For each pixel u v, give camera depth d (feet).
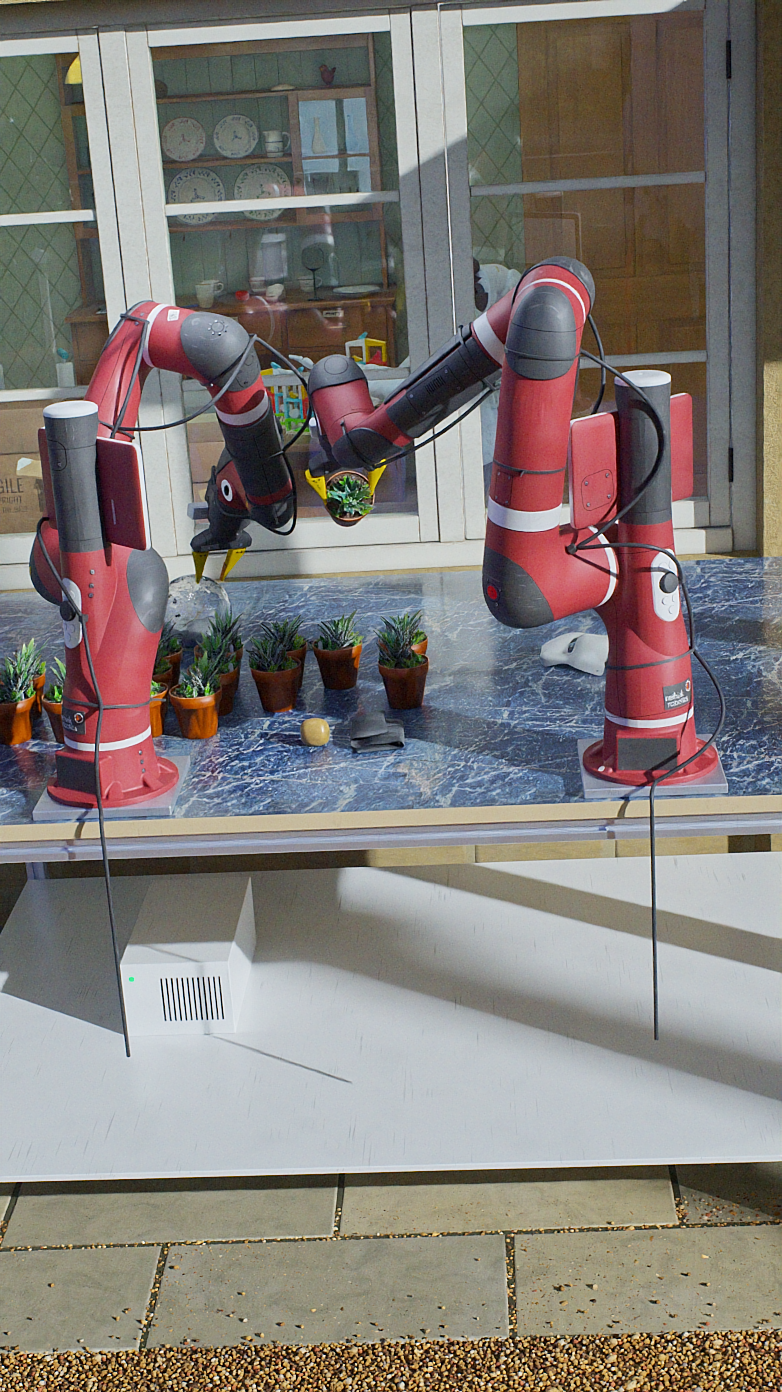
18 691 11.140
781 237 13.420
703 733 10.641
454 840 9.989
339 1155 10.918
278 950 13.330
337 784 10.287
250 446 10.866
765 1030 11.907
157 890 13.178
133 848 10.106
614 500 9.668
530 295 9.008
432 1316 10.757
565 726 10.876
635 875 14.085
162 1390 10.334
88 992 12.933
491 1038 12.028
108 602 9.944
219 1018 12.265
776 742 10.449
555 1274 11.040
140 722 10.137
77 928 13.852
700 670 11.608
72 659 10.003
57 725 11.064
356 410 10.080
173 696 10.971
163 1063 11.997
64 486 9.733
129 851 10.101
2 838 10.077
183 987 12.204
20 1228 11.789
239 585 13.941
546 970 12.813
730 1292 10.788
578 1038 11.961
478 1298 10.879
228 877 13.301
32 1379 10.501
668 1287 10.864
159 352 10.477
